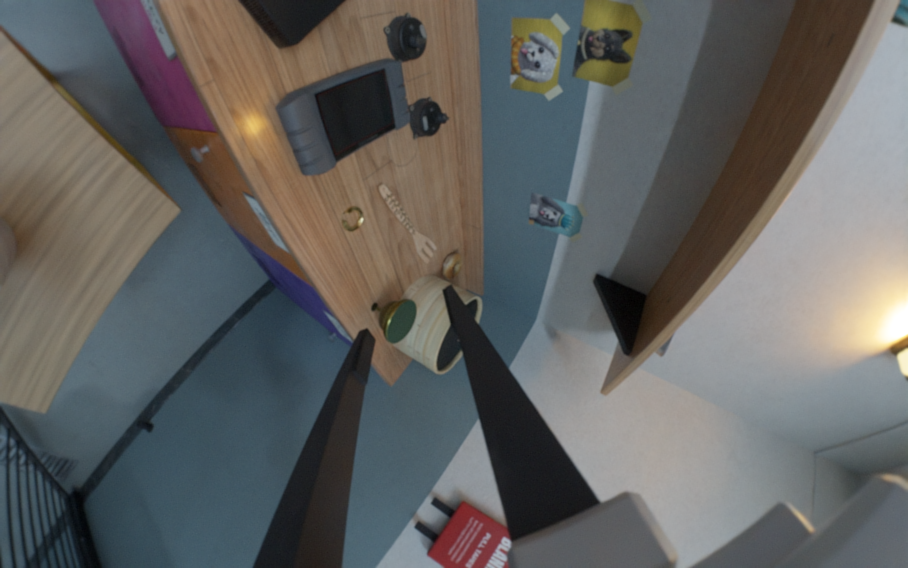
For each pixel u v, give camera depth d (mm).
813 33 145
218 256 1055
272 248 683
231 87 257
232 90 260
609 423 810
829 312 379
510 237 852
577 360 955
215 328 1147
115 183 268
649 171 488
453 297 115
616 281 726
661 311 504
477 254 973
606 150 513
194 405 929
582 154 550
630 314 658
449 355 818
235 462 797
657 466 704
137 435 835
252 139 310
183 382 995
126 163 272
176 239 875
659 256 597
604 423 812
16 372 190
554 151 583
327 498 58
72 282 250
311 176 411
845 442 479
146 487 709
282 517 51
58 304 237
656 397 835
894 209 211
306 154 354
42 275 211
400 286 754
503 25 442
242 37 237
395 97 432
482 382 65
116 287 311
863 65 97
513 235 839
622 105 435
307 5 247
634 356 561
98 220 263
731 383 681
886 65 134
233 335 1135
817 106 147
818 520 456
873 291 291
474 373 69
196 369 1034
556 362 960
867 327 325
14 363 187
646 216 555
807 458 584
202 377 1009
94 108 482
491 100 576
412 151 580
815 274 369
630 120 445
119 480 709
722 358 652
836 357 407
